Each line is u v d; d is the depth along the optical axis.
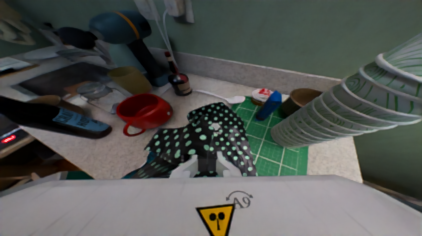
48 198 0.052
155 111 0.250
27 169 0.806
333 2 0.183
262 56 0.306
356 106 0.109
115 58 0.349
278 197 0.056
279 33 0.247
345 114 0.120
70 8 0.427
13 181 0.830
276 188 0.062
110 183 0.062
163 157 0.168
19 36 0.623
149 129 0.294
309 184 0.066
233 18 0.255
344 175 0.219
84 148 0.262
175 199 0.053
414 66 0.075
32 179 0.753
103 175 0.224
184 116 0.322
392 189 0.768
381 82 0.090
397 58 0.082
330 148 0.254
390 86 0.086
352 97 0.107
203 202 0.052
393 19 0.176
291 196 0.057
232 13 0.248
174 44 0.387
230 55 0.341
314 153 0.247
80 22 0.478
